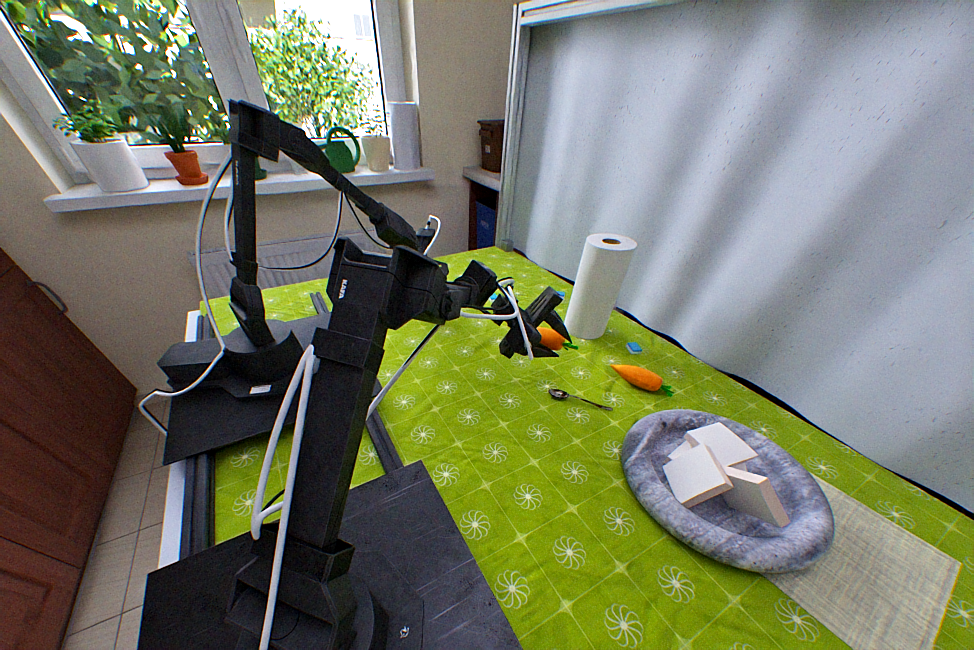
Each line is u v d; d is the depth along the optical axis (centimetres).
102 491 120.4
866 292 55.1
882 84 46.7
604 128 83.8
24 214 111.8
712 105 64.0
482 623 37.7
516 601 42.6
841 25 48.3
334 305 25.2
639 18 69.6
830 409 63.0
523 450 60.1
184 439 56.2
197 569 41.4
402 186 157.8
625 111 78.4
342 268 25.0
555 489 54.4
